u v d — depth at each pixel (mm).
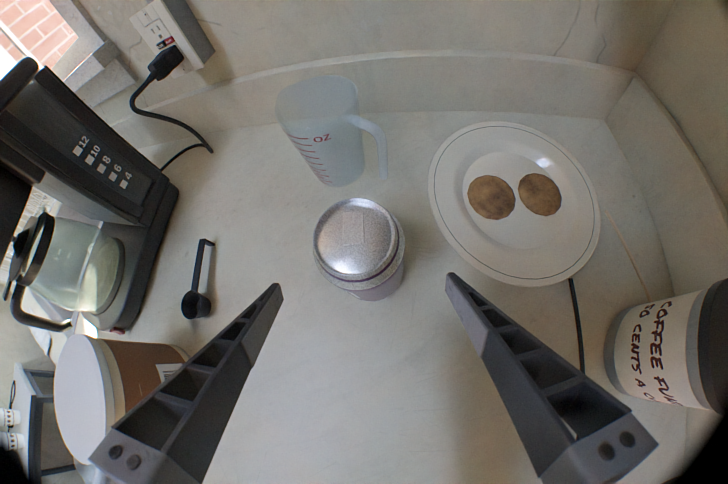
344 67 306
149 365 169
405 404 184
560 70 245
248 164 376
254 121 413
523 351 71
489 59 262
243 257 294
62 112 196
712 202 107
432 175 280
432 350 206
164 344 227
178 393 59
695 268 123
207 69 332
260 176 357
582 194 228
